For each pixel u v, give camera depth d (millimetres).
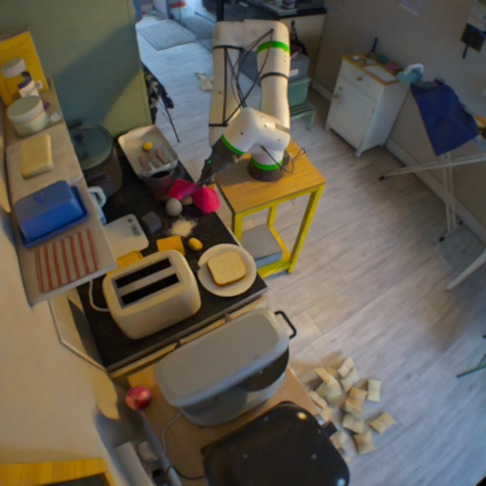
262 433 601
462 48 1802
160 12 4855
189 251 1179
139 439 863
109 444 599
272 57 1120
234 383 673
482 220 2224
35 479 251
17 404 347
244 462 563
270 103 1115
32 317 571
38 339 547
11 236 649
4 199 693
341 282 2102
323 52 3068
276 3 2592
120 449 607
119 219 1237
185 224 1247
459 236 2317
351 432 1549
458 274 2117
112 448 600
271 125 1058
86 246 652
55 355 594
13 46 854
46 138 807
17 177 764
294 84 2648
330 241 2290
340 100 2670
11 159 805
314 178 1438
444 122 1858
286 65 1138
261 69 1048
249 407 871
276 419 622
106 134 1260
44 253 640
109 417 717
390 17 2202
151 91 2351
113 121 1463
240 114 1023
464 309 1953
